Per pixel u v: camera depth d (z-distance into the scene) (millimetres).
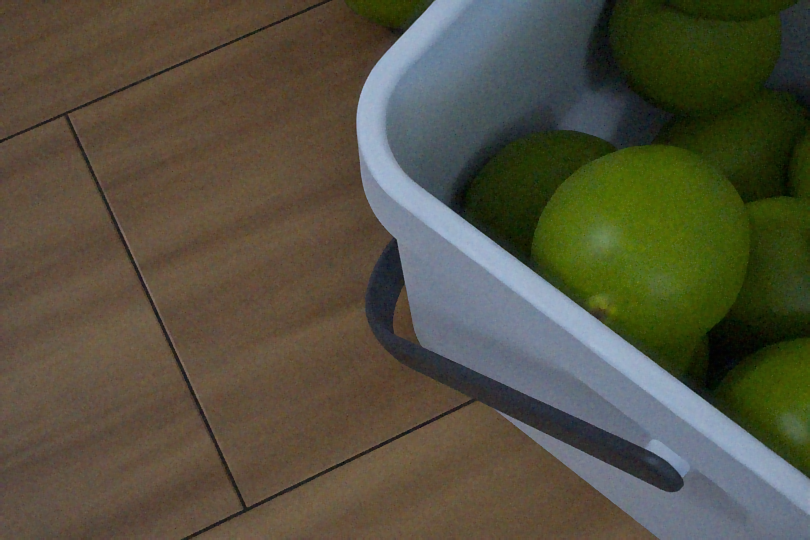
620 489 481
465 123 457
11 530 520
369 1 554
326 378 539
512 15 426
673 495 435
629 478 458
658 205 378
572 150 467
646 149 398
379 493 523
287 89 582
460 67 417
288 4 596
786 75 544
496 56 439
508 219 467
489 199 474
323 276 553
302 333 545
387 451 528
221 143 574
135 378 540
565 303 350
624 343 347
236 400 536
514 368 445
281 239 559
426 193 362
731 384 407
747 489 350
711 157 502
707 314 384
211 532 519
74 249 559
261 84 583
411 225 369
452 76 416
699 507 424
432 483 524
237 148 573
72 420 534
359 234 559
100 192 567
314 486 524
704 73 475
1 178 570
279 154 572
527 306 355
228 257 556
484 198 477
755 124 503
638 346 384
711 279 378
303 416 534
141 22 594
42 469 528
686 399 341
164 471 527
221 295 551
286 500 522
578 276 380
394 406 534
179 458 529
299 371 540
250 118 578
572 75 530
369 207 563
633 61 481
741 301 444
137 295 551
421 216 360
